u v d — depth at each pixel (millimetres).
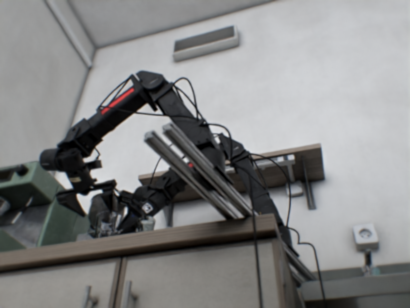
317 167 1497
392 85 1770
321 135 1706
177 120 909
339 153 1618
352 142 1634
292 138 1743
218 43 2296
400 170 1488
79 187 1042
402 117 1641
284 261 875
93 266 917
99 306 846
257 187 1146
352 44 2027
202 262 840
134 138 2062
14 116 1849
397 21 2037
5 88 1825
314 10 2319
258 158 1463
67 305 871
